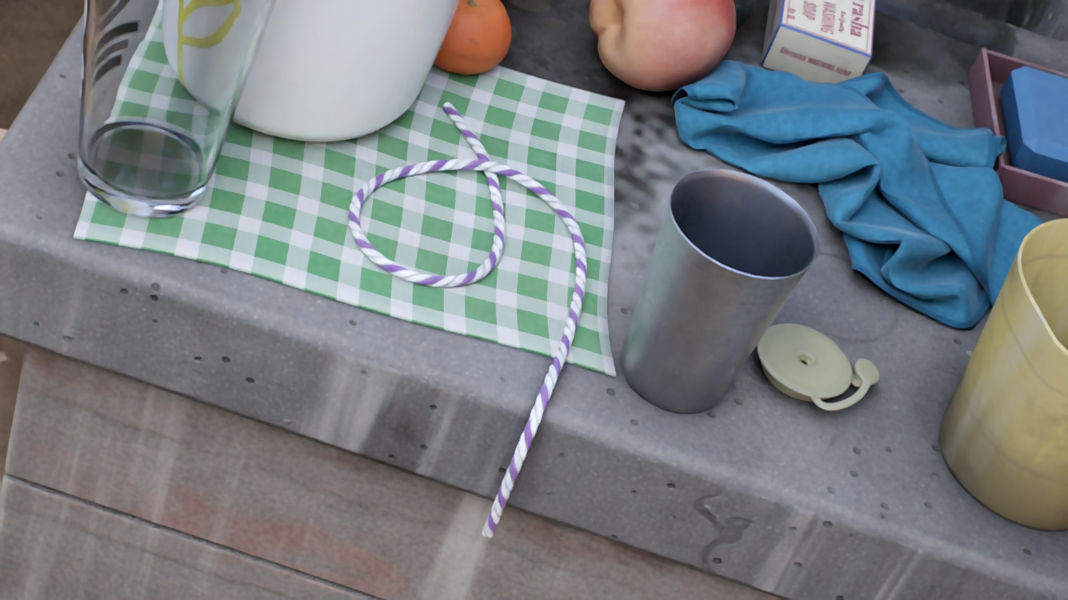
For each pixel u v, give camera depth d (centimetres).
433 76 106.8
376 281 93.8
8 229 89.8
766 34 118.9
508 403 91.0
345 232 95.8
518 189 102.0
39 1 232.1
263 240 93.6
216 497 100.5
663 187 105.8
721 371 91.4
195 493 100.6
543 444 92.0
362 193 97.4
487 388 91.1
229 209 94.5
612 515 94.2
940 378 100.9
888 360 100.8
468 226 98.7
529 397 91.4
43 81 97.8
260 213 95.0
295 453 97.4
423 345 91.8
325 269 93.4
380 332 91.6
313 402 92.9
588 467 92.5
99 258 90.0
